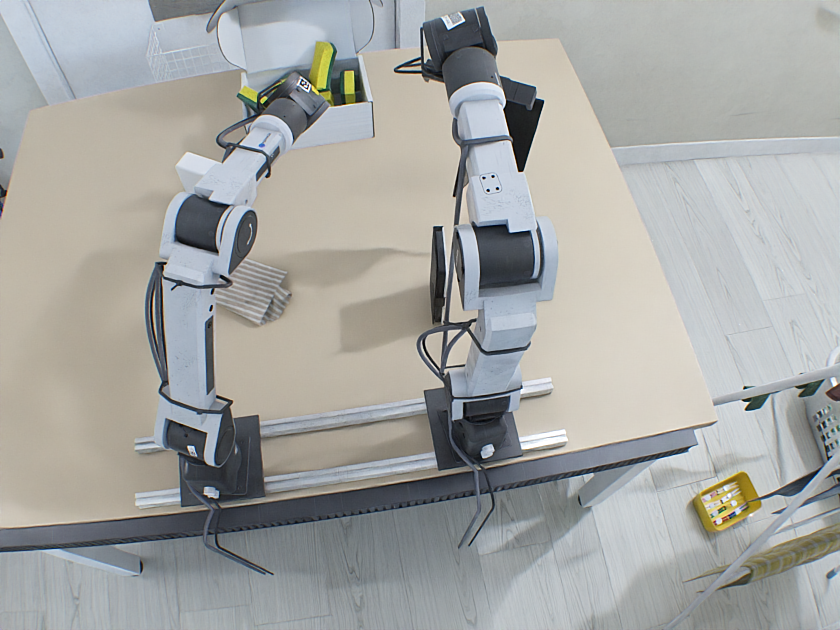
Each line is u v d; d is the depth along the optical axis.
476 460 0.927
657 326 1.072
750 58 1.800
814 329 1.909
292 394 0.993
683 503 1.637
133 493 0.906
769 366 1.840
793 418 1.760
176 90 1.315
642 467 1.269
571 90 1.345
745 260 2.024
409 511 1.613
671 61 1.779
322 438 0.961
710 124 2.073
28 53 1.302
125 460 0.929
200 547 1.543
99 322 1.040
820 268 2.026
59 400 0.969
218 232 0.670
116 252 1.108
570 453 0.966
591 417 0.991
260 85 1.237
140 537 0.888
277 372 1.010
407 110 1.293
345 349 1.033
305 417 0.955
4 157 1.581
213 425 0.764
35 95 1.434
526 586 1.530
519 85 0.771
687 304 1.933
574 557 1.566
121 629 1.427
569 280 1.109
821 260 2.043
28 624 1.406
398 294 1.084
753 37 1.718
